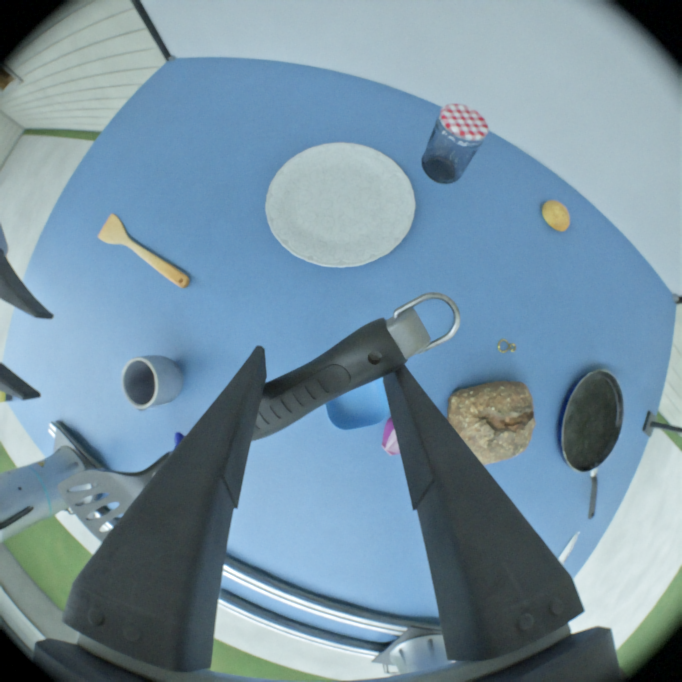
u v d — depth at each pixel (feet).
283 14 1.111
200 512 0.196
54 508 1.036
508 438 1.210
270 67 1.636
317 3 0.974
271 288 1.550
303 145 1.588
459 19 0.811
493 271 1.538
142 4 0.840
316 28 1.213
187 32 1.312
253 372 0.391
